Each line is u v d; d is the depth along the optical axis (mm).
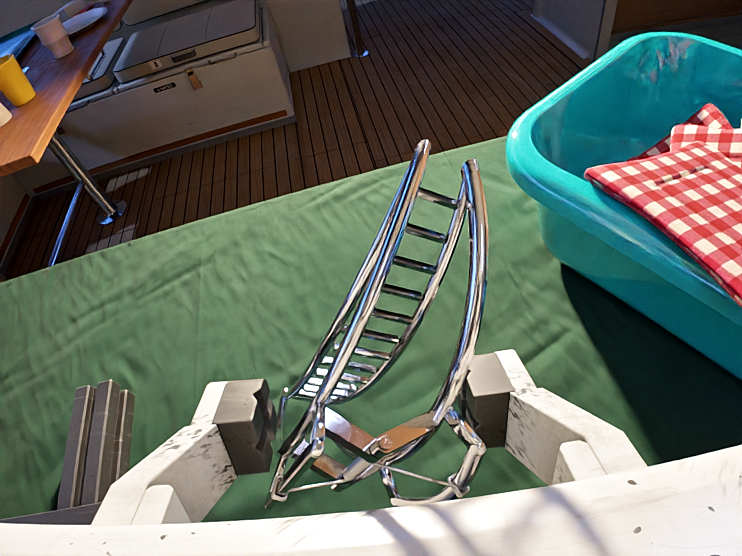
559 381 350
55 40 969
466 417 104
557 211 301
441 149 1665
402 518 60
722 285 209
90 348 454
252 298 458
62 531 61
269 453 103
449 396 87
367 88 2038
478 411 95
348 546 56
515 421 94
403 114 1853
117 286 505
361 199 523
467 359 84
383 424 354
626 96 425
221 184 1767
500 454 323
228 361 416
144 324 462
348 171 1675
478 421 97
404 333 104
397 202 85
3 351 473
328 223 507
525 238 446
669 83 423
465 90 1894
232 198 1697
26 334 484
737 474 57
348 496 324
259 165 1801
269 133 1939
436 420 90
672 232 235
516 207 474
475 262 83
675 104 432
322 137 1846
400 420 354
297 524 61
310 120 1947
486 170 518
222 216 548
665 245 249
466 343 84
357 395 126
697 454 294
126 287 501
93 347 454
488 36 2184
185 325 451
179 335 445
